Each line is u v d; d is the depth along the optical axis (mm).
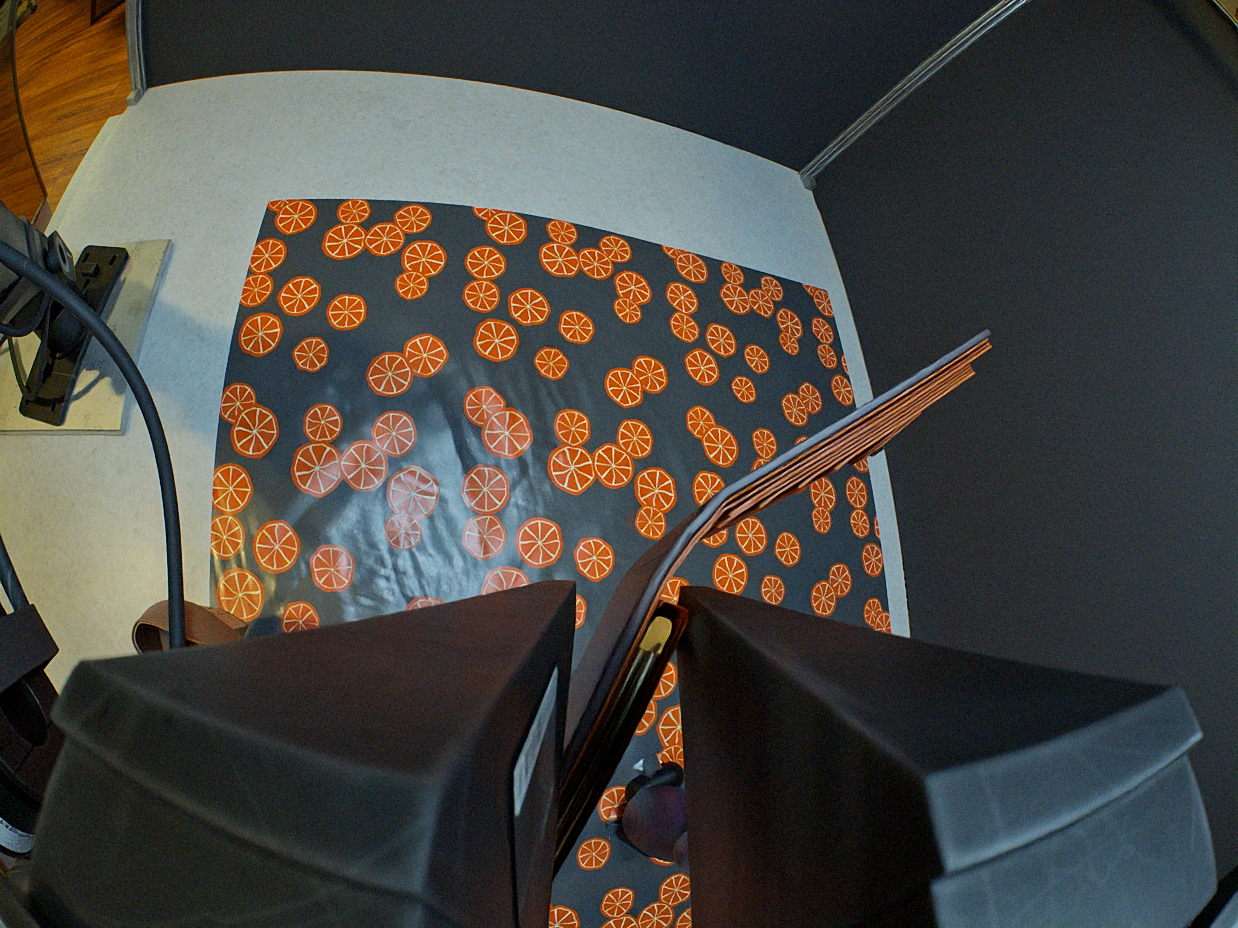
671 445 564
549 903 59
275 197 443
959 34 467
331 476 416
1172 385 326
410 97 542
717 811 56
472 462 473
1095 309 410
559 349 538
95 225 332
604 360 556
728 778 53
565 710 88
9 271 140
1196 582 290
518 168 578
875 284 719
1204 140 196
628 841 425
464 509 459
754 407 625
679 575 530
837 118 691
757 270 695
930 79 558
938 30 476
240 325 405
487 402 493
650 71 610
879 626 630
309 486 406
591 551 498
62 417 286
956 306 594
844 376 714
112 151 345
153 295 359
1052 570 469
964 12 427
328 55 477
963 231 568
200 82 414
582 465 517
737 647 56
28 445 270
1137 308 357
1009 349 526
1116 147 327
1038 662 469
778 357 665
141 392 157
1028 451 507
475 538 457
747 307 666
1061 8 303
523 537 475
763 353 655
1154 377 348
